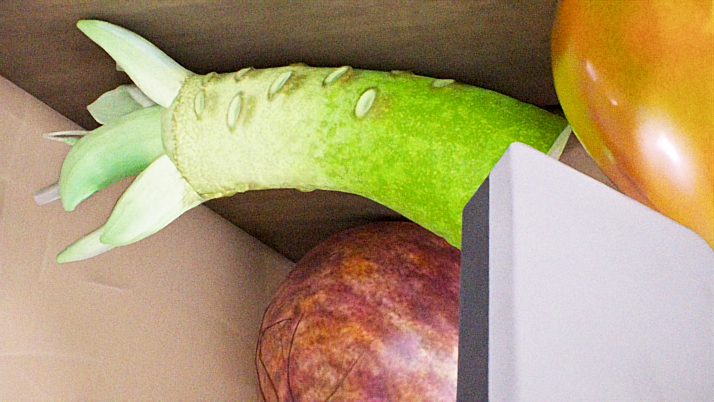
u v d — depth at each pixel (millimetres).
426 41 313
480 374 102
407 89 315
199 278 427
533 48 305
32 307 381
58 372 386
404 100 312
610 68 227
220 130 323
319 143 316
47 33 349
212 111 324
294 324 385
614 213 123
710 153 221
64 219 391
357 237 391
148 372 410
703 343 114
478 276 113
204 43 336
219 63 344
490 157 304
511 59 311
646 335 110
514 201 115
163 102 329
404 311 372
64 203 334
